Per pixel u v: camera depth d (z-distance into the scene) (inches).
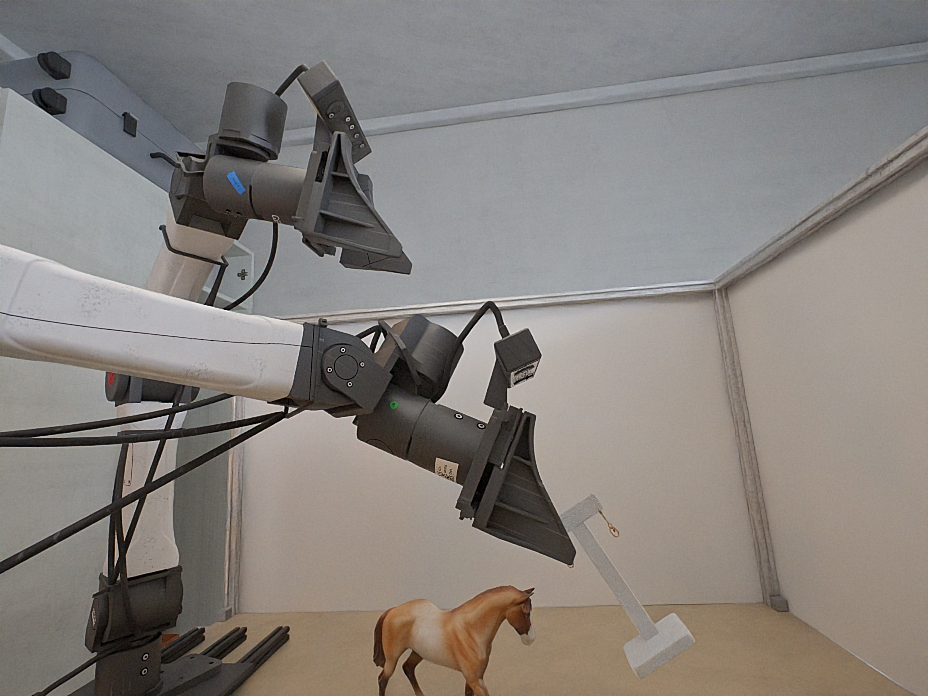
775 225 70.18
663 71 73.54
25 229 40.53
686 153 74.06
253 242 81.16
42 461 40.40
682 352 34.04
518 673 23.53
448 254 76.08
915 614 19.61
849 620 23.64
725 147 73.42
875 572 21.66
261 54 65.91
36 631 38.82
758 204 71.09
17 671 37.17
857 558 22.75
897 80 71.88
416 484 34.39
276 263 79.82
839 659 23.12
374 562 33.69
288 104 76.05
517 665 24.32
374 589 33.34
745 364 32.00
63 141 44.74
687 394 33.46
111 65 66.32
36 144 42.10
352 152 19.82
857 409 22.00
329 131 17.85
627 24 64.42
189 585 68.79
